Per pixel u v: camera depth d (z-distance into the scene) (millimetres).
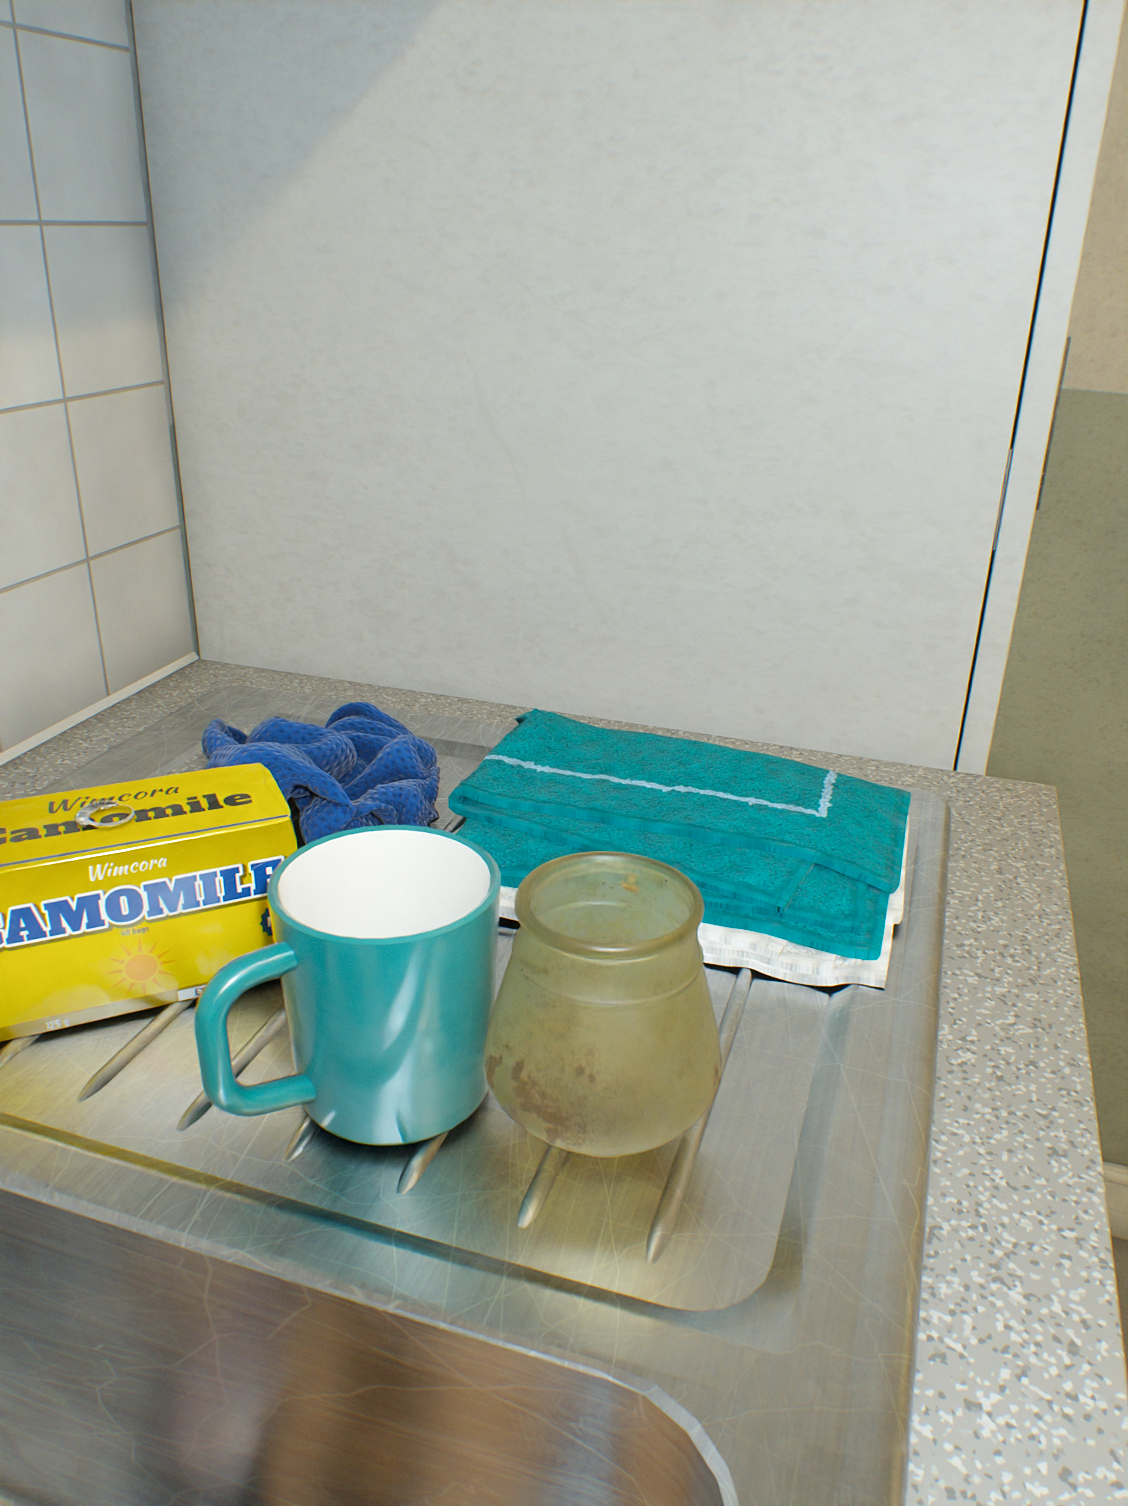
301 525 816
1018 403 671
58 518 711
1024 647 1293
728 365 683
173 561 827
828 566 712
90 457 730
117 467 755
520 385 727
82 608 745
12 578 683
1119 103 1068
